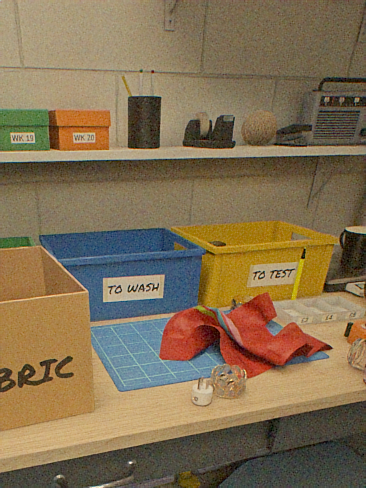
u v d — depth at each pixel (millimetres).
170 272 991
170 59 1024
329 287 1163
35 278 825
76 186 1116
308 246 1067
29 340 581
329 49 1116
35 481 689
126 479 694
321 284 1145
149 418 673
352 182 1347
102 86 1013
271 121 1051
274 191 1286
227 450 789
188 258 984
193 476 1410
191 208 1239
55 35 937
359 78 1101
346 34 1109
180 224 1255
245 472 1332
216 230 1232
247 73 1090
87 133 923
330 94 1081
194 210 1245
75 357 622
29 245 1076
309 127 1052
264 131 1057
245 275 1057
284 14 1043
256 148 1029
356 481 1299
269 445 836
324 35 1095
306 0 1041
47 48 945
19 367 598
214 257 1007
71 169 1091
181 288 1022
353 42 1124
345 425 855
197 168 1182
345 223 1422
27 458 608
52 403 650
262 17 1033
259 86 1115
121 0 938
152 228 1177
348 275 1181
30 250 793
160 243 1201
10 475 666
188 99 1082
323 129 1122
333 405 748
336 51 1124
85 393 663
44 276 826
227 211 1277
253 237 1281
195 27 1004
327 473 1328
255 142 1084
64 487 679
